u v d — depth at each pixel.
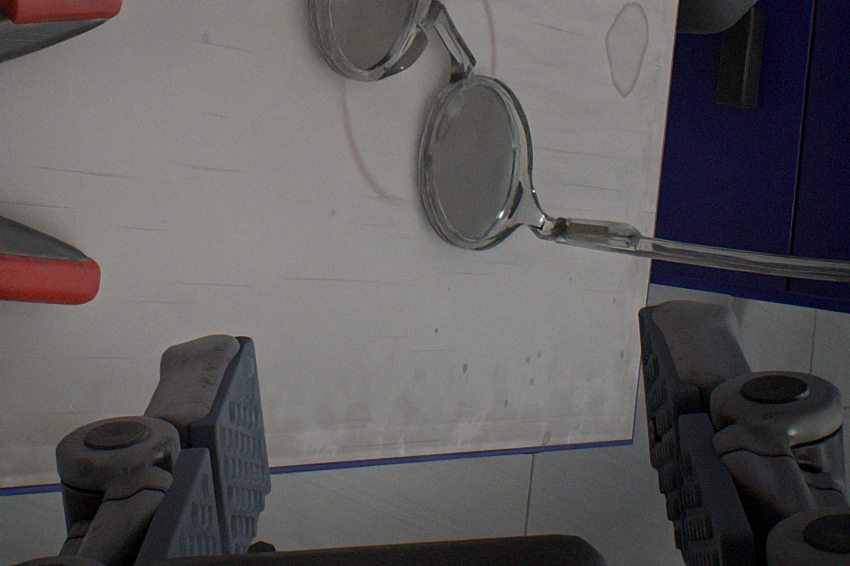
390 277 0.498
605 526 2.271
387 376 0.499
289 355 0.466
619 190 0.591
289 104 0.462
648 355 0.276
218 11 0.440
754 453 0.229
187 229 0.435
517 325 0.548
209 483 0.243
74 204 0.406
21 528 1.525
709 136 1.912
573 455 2.204
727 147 1.899
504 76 0.537
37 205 0.398
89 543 0.227
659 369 0.262
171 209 0.430
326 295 0.477
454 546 0.128
